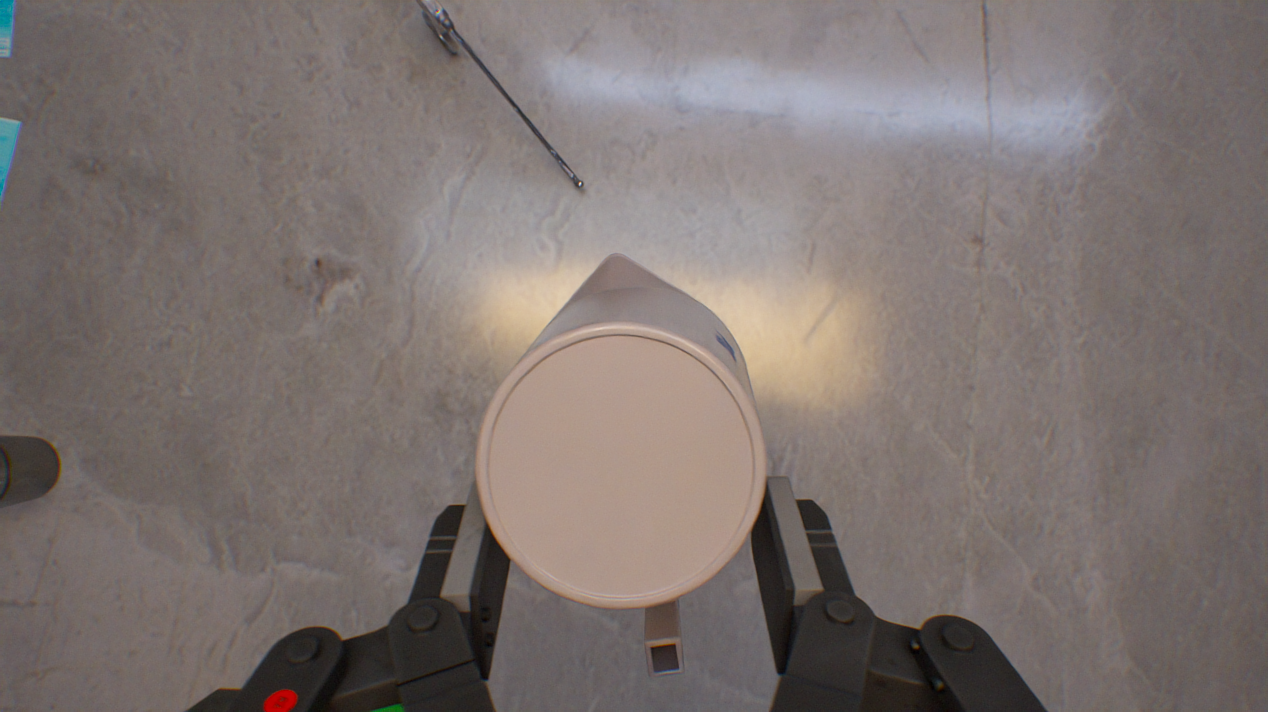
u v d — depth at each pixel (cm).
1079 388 52.4
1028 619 51.6
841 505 52.1
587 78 53.7
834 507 52.1
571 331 14.8
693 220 53.2
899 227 53.0
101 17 54.2
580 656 51.7
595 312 17.3
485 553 15.1
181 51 54.0
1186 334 52.5
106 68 54.0
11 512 52.4
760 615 51.7
